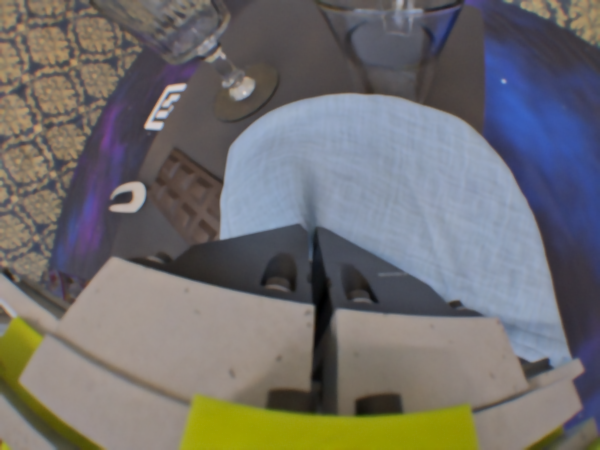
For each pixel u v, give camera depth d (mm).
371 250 114
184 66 276
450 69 142
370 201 112
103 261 248
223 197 157
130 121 299
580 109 94
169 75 287
